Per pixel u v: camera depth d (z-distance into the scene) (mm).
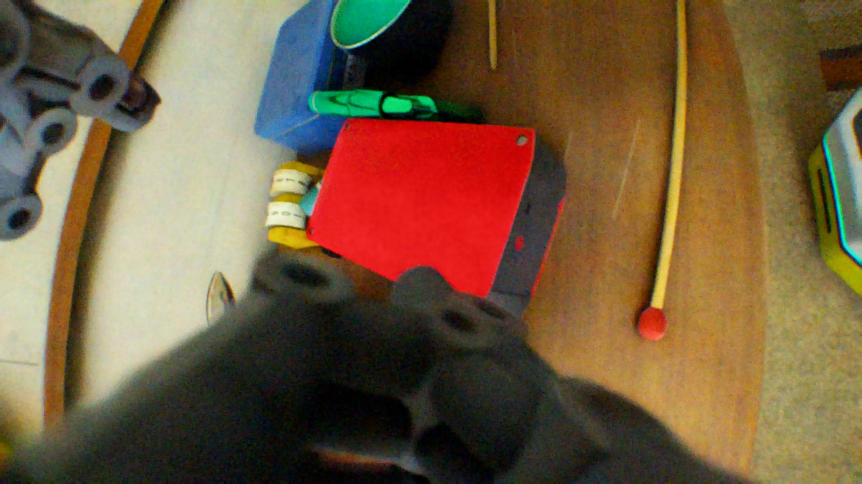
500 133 184
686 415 160
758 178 159
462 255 182
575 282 212
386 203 224
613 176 210
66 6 228
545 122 246
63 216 251
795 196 636
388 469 69
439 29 292
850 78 559
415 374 54
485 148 186
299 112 323
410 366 53
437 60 327
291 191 353
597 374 193
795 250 622
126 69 75
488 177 182
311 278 54
